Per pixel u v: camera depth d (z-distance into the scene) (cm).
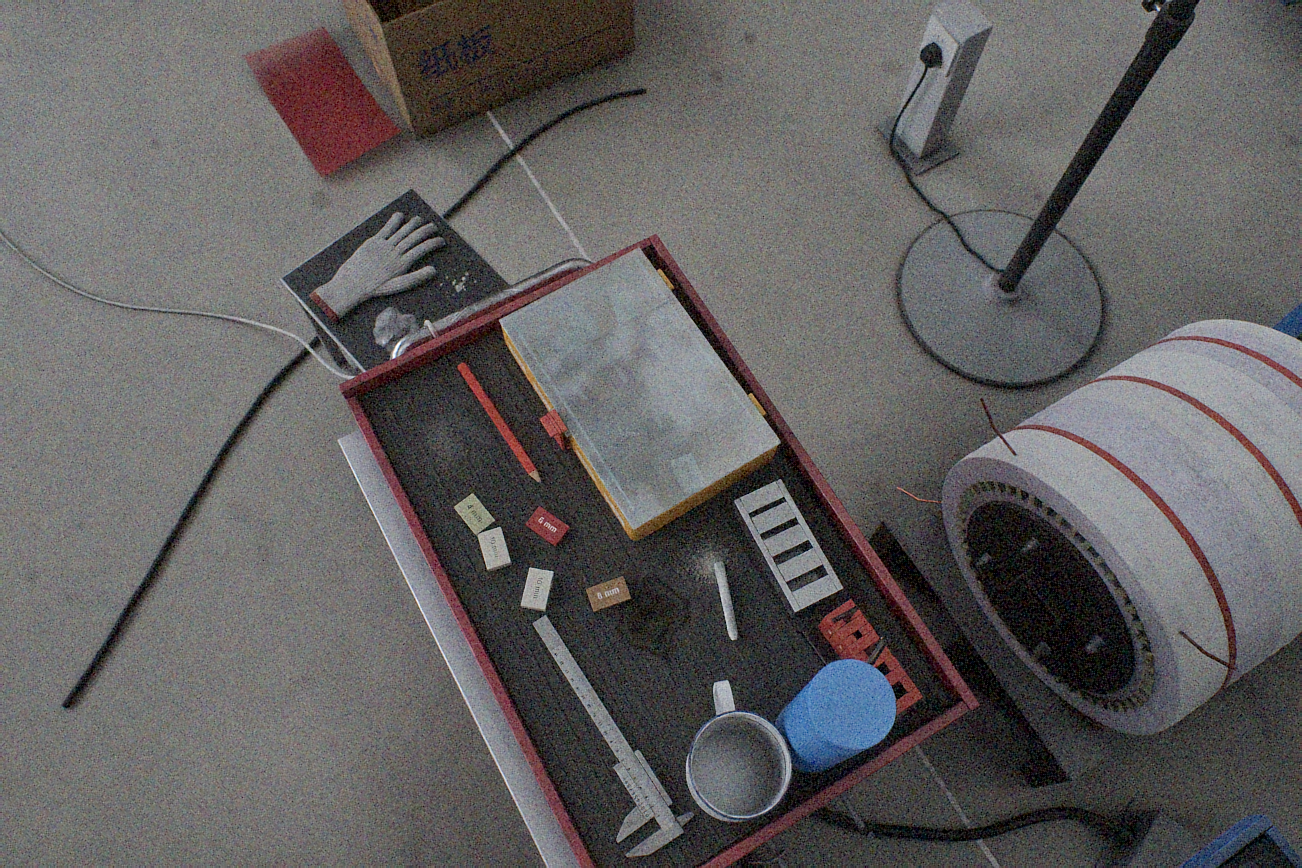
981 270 208.1
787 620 99.8
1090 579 125.3
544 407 108.8
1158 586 118.0
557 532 102.6
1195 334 142.0
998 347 201.8
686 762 92.9
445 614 103.3
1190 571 118.9
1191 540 119.6
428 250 159.3
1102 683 135.4
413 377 110.1
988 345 202.0
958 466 143.9
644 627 99.3
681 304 114.2
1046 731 156.8
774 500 101.9
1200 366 134.3
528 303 111.7
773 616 99.9
